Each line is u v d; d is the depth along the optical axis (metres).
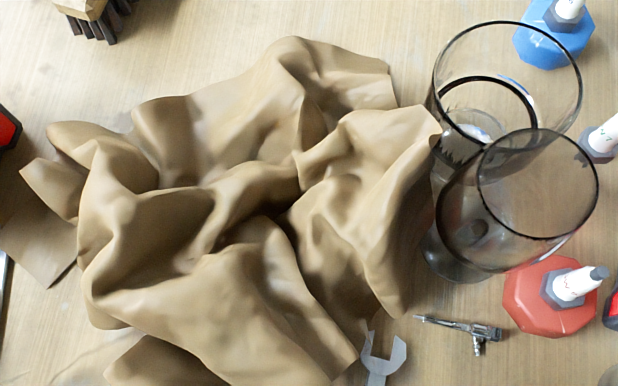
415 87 0.405
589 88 0.403
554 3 0.381
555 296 0.320
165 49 0.416
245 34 0.420
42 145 0.392
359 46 0.416
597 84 0.404
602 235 0.369
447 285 0.359
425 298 0.357
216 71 0.410
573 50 0.387
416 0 0.428
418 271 0.362
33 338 0.351
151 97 0.404
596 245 0.367
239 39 0.419
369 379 0.337
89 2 0.378
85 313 0.356
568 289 0.307
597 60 0.410
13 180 0.384
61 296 0.359
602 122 0.394
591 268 0.291
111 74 0.410
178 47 0.417
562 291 0.314
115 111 0.400
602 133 0.336
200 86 0.407
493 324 0.351
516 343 0.348
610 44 0.414
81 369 0.345
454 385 0.340
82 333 0.352
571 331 0.326
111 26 0.423
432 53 0.414
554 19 0.379
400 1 0.428
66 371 0.345
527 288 0.334
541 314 0.329
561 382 0.341
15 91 0.406
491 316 0.353
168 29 0.422
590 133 0.351
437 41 0.417
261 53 0.415
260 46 0.417
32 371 0.345
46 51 0.416
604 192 0.378
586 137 0.350
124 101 0.403
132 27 0.422
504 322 0.352
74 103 0.403
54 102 0.403
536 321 0.328
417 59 0.412
